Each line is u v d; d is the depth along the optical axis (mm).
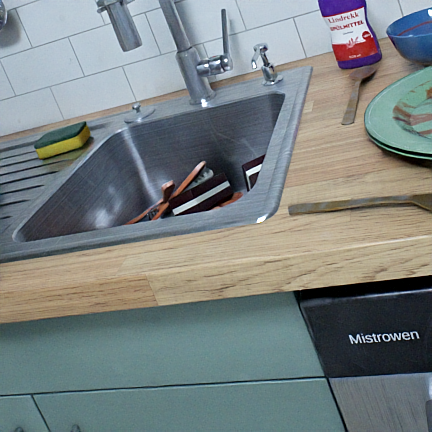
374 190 547
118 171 1020
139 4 1137
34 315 599
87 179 931
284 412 601
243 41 1102
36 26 1216
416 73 731
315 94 866
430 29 862
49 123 1283
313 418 593
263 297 564
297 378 586
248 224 566
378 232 481
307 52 1075
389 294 506
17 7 1214
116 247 614
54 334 657
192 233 587
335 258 482
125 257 587
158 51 1157
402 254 465
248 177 800
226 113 983
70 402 685
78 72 1222
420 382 528
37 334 665
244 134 982
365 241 475
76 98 1244
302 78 955
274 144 730
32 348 674
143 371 637
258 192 619
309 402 588
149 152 1045
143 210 1045
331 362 543
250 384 602
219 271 519
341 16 898
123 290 556
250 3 1076
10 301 602
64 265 616
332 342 536
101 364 652
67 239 670
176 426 650
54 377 679
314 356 569
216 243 552
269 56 1097
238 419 621
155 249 582
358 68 915
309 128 747
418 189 522
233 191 1008
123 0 815
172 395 637
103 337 638
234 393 612
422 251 459
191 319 596
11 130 1318
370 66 904
